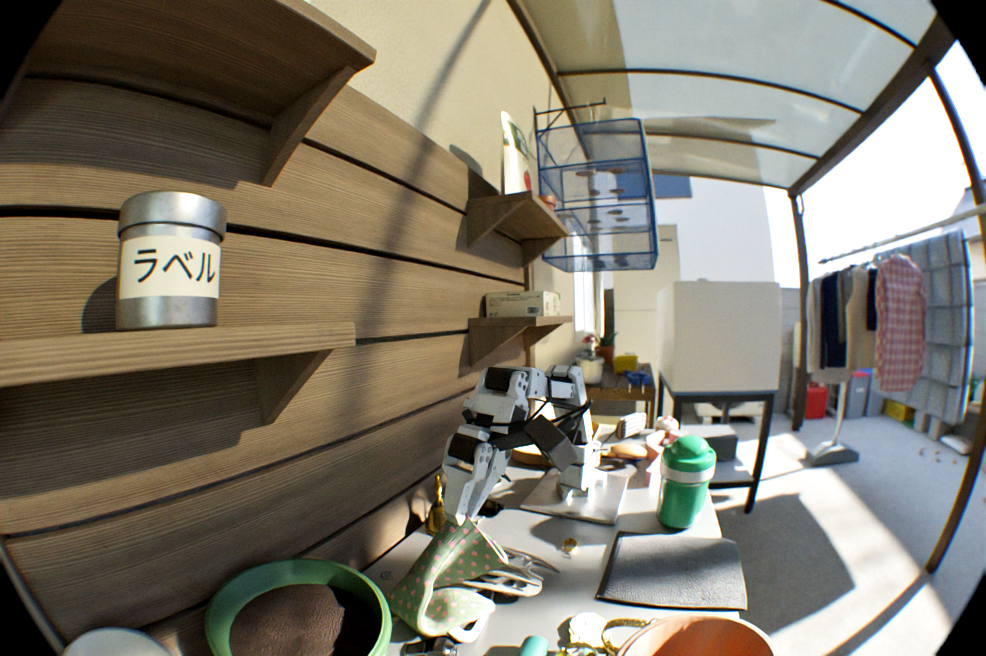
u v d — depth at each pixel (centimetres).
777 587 76.4
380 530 41.2
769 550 101.0
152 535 13.8
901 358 78.1
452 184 60.3
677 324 150.6
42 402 6.7
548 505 52.2
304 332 18.4
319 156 32.5
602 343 213.7
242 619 15.6
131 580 9.9
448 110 64.5
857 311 112.2
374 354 42.7
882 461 121.0
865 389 203.9
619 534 42.1
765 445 134.1
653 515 46.4
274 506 26.9
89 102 6.7
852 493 109.7
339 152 35.4
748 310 136.1
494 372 36.2
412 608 25.2
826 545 83.9
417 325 51.5
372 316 42.4
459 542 29.9
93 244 11.4
